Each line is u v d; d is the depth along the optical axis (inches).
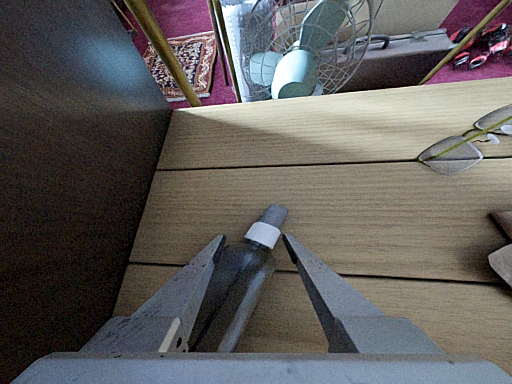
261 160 6.05
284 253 4.70
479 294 3.77
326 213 4.97
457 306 3.74
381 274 4.19
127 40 4.86
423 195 4.78
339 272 4.34
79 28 3.50
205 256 3.24
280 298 4.29
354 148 5.70
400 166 5.22
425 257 4.19
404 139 5.56
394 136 5.66
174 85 44.11
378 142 5.66
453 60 33.91
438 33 18.60
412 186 4.92
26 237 2.81
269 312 4.20
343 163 5.65
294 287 4.34
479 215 4.38
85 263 3.90
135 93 5.31
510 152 4.90
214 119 7.25
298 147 6.05
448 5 17.84
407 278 4.26
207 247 3.67
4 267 2.57
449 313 3.72
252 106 7.23
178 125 7.43
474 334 3.53
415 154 5.30
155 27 5.65
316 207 5.09
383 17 18.92
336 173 5.43
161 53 6.40
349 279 4.24
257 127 6.71
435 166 5.06
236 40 17.55
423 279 4.20
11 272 2.65
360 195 5.04
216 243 3.88
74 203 3.58
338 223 4.81
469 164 4.94
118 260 4.94
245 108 7.24
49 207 3.12
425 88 6.27
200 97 40.91
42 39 2.89
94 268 4.14
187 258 5.04
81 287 3.83
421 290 3.94
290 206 5.22
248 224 5.18
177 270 4.94
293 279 4.41
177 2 66.82
